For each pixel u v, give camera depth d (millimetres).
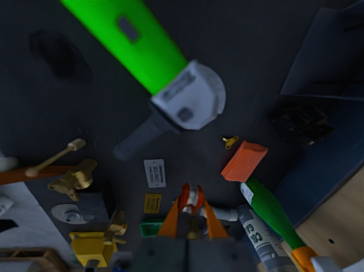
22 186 1506
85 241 426
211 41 190
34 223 1888
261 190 285
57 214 376
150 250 127
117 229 343
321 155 269
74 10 113
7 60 189
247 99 237
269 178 350
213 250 123
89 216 321
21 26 171
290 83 223
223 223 458
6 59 188
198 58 200
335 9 180
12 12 164
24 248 2243
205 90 133
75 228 422
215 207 383
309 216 298
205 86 131
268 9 176
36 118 234
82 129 249
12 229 1934
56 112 230
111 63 197
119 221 358
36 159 278
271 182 359
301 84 225
